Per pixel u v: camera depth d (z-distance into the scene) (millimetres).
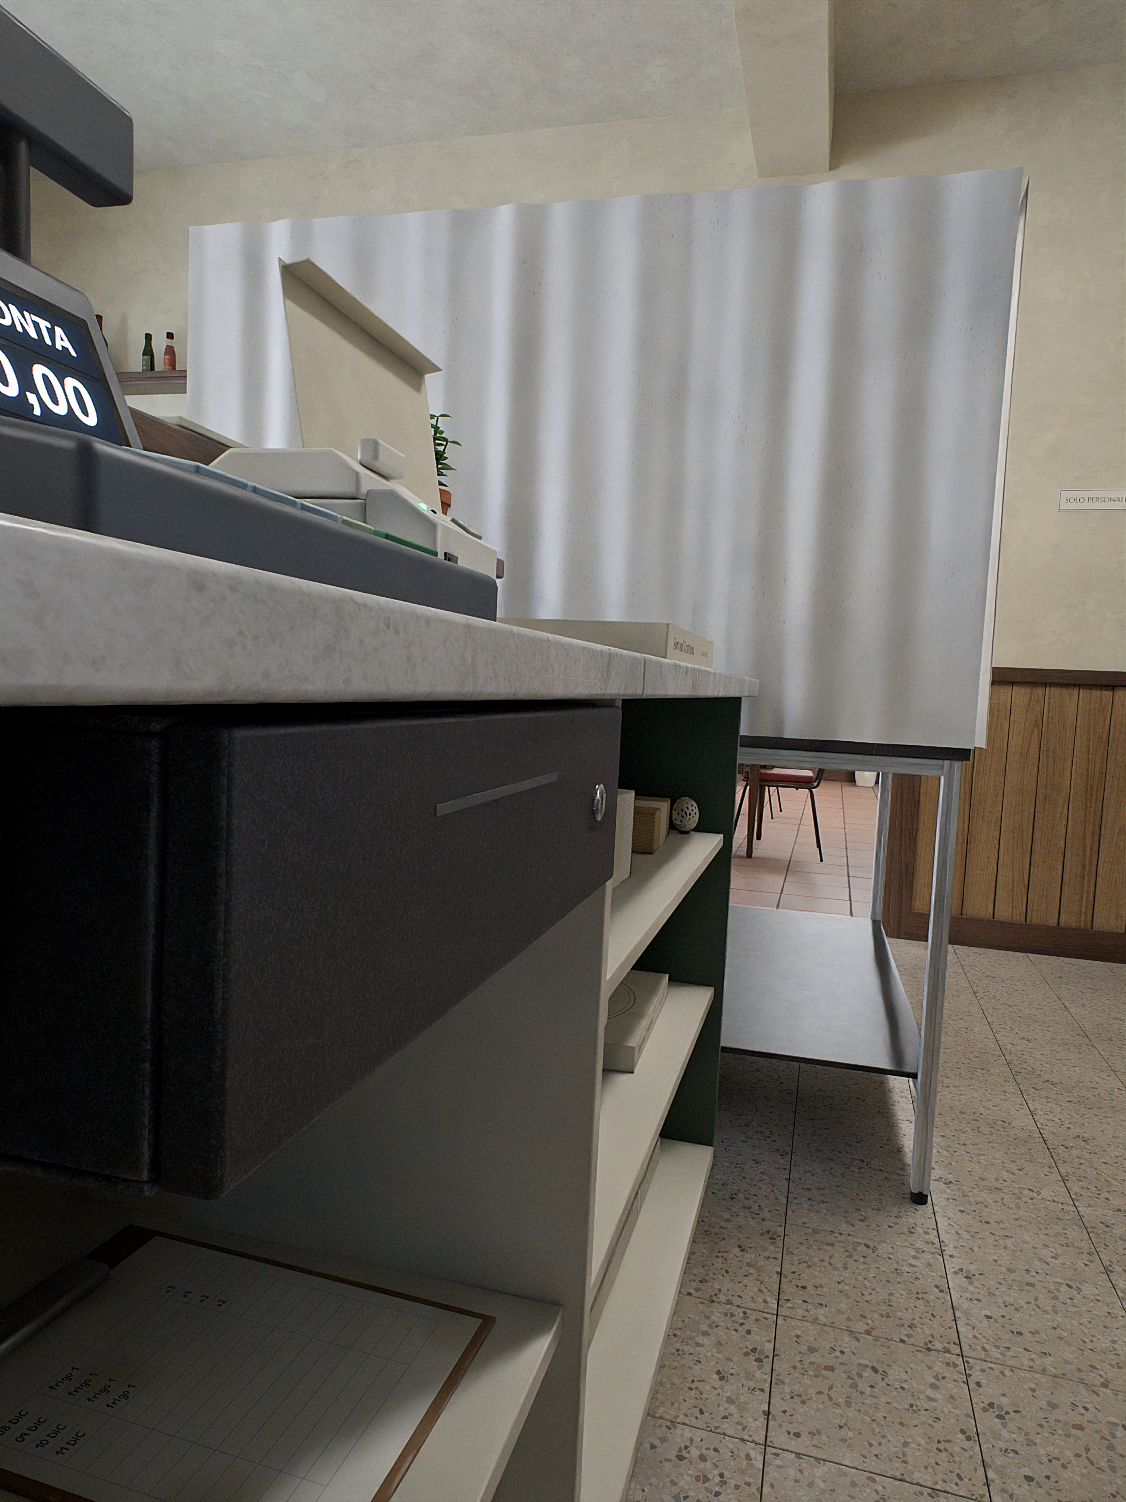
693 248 1691
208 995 221
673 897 1104
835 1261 1539
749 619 1703
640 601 1747
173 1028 224
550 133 3795
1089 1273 1547
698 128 3645
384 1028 303
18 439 271
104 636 167
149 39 3395
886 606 1646
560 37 3267
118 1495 531
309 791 250
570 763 499
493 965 402
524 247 1754
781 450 1681
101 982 226
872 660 1658
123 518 280
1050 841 3471
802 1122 2028
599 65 3402
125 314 4354
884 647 1650
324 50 3399
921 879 3595
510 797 409
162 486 295
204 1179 224
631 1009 1379
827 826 6621
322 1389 614
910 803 3577
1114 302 3316
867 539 1654
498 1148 719
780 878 4685
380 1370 632
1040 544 3420
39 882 229
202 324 1921
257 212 4150
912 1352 1337
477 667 340
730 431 1693
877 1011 2068
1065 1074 2370
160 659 181
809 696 1681
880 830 2901
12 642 148
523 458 1785
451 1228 733
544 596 1792
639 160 3710
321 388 954
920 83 3422
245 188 4158
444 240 1790
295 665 226
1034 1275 1532
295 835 245
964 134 3408
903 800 3583
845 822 6876
